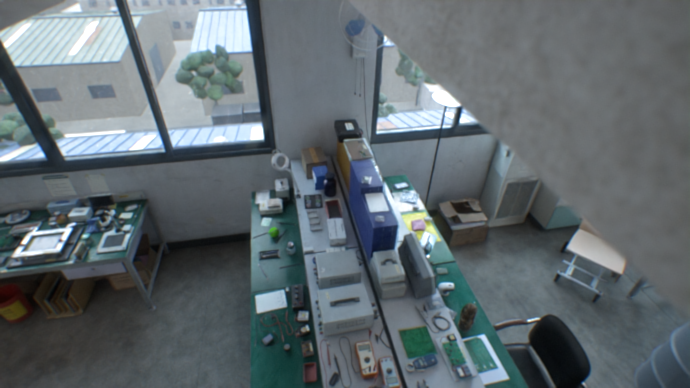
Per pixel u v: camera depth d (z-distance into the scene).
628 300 3.594
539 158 0.425
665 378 2.648
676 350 2.583
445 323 2.112
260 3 2.751
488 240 4.236
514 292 3.652
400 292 2.224
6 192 3.258
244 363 3.033
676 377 2.561
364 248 2.572
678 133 0.274
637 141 0.306
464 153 4.053
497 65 0.485
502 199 4.179
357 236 2.712
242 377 2.941
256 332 2.401
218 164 3.518
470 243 4.193
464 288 2.718
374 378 1.850
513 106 0.461
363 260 2.469
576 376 2.283
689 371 2.466
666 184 0.287
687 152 0.269
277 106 3.163
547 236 4.304
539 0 0.398
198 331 3.259
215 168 3.538
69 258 2.942
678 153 0.276
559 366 2.427
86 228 3.195
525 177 4.008
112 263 2.980
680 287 0.284
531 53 0.419
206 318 3.365
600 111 0.338
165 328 3.277
